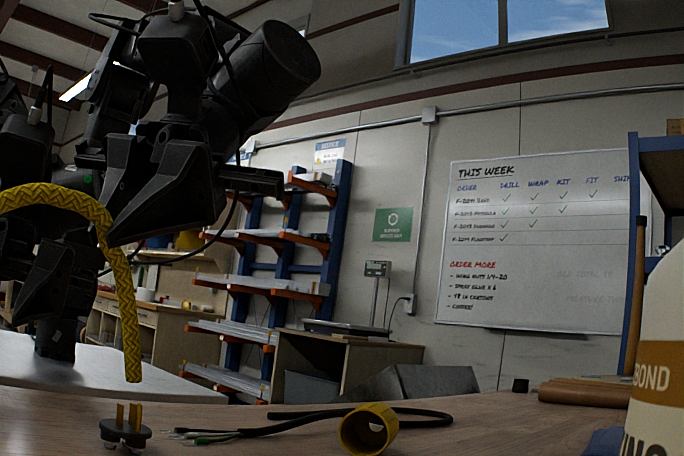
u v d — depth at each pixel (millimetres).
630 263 1437
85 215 286
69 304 631
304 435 484
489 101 3053
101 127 625
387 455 440
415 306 3079
